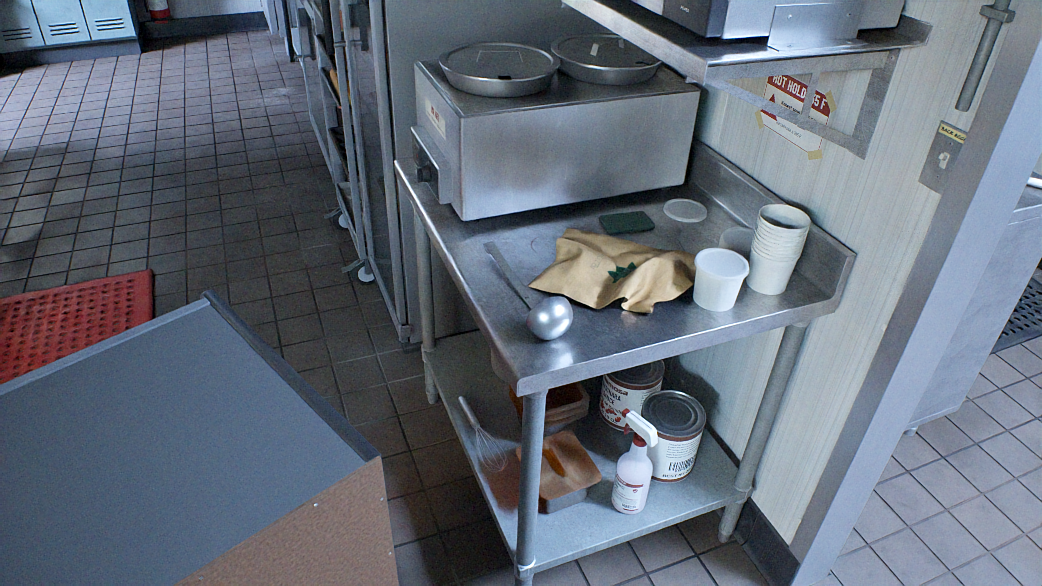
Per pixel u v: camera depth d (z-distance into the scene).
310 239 3.083
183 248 2.991
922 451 2.203
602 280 1.393
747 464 1.709
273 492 0.638
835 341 1.461
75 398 0.721
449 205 1.630
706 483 1.778
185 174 3.549
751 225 1.584
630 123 1.549
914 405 1.437
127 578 0.560
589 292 1.344
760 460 1.795
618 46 1.667
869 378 1.382
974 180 1.087
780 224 1.386
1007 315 1.935
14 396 0.719
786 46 1.052
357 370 2.418
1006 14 0.964
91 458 0.658
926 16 1.111
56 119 4.067
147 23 5.268
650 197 1.698
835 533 1.669
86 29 4.801
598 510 1.701
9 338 2.474
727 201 1.649
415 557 1.845
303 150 3.806
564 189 1.583
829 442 1.537
